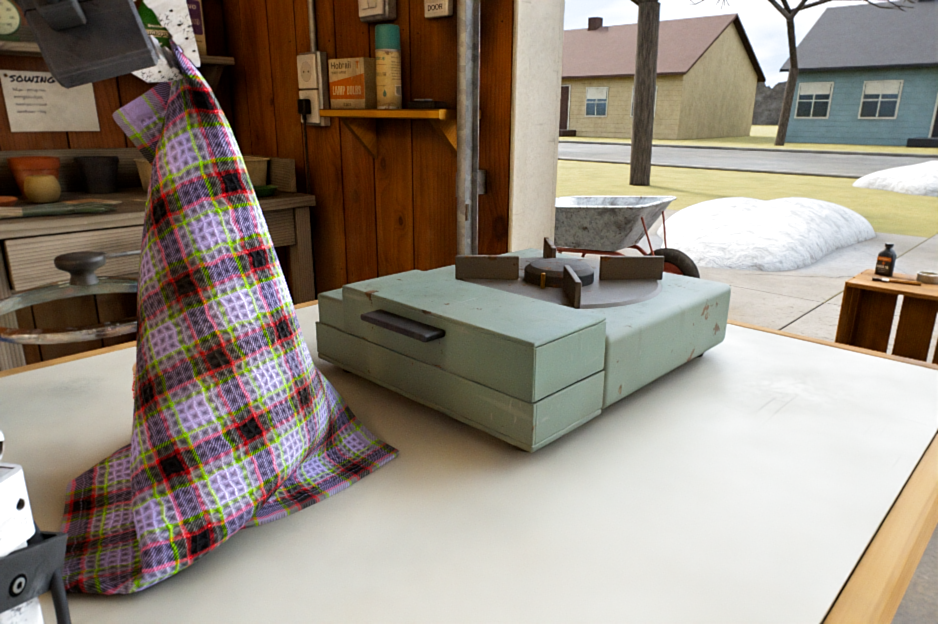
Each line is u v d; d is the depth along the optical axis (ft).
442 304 1.729
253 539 1.278
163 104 1.288
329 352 2.050
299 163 6.282
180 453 1.201
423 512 1.367
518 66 4.300
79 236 4.464
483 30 4.409
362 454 1.577
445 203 5.001
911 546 1.279
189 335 1.230
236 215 1.275
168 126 1.245
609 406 1.867
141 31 0.801
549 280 2.119
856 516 1.368
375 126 5.378
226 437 1.228
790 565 1.217
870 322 9.212
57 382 2.006
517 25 4.219
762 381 2.051
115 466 1.445
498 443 1.653
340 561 1.217
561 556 1.235
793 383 2.038
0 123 5.553
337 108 5.155
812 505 1.404
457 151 4.359
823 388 2.003
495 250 4.744
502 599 1.125
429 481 1.481
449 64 4.682
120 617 1.082
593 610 1.102
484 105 4.537
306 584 1.158
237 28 6.557
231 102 7.066
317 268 6.441
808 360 2.230
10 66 5.524
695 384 2.024
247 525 1.306
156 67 1.174
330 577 1.175
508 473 1.516
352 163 5.708
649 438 1.685
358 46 5.333
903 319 8.928
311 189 6.230
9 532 0.810
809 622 1.082
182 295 1.235
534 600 1.123
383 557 1.228
